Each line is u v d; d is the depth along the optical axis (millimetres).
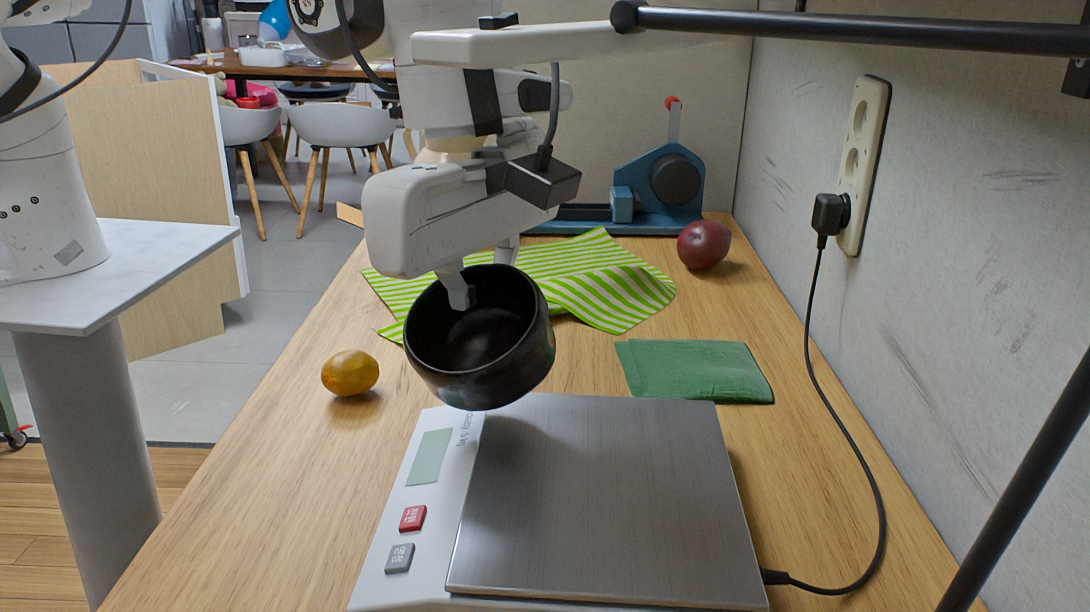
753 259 1111
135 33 5735
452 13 545
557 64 563
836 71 873
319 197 4030
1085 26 281
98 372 1009
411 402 740
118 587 519
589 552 500
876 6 767
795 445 685
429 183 553
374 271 1036
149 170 2416
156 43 5840
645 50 450
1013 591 515
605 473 577
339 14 556
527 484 564
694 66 1267
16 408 2288
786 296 1037
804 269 965
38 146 890
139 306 2520
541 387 770
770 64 1149
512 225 649
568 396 678
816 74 941
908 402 674
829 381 791
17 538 1784
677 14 398
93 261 963
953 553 592
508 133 651
